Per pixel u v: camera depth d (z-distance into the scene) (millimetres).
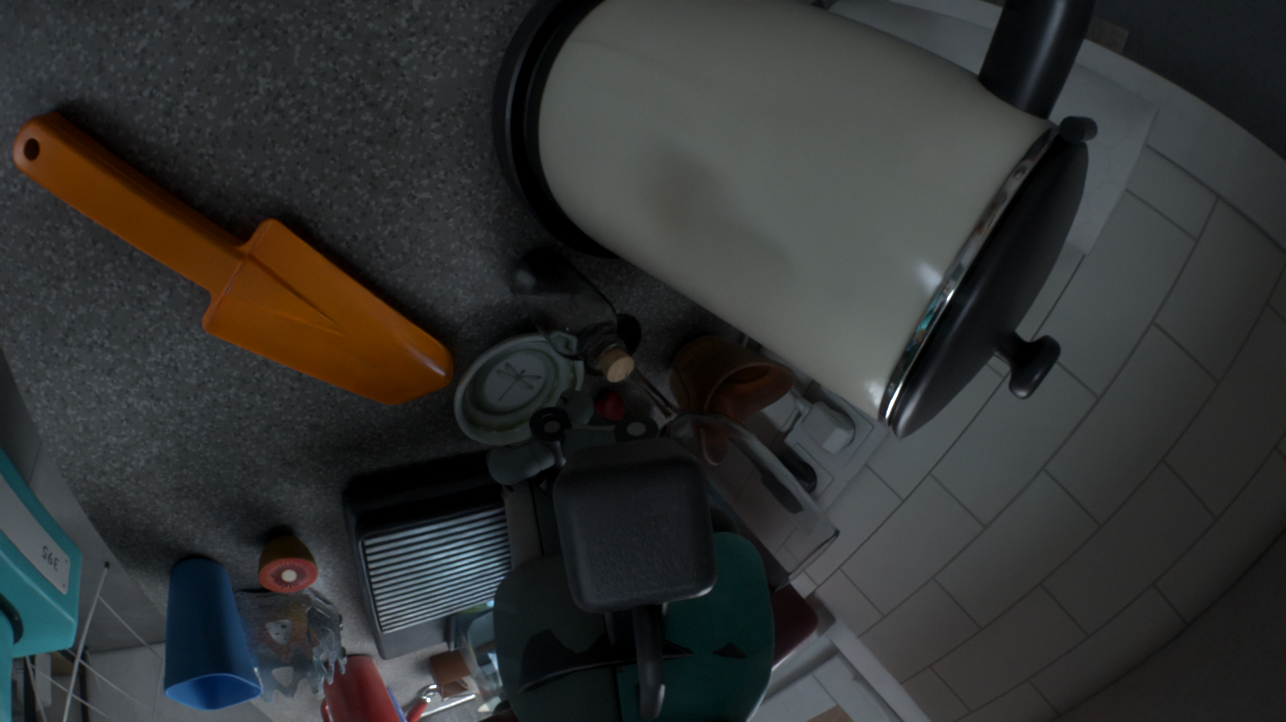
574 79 159
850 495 440
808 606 340
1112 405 249
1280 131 119
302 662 330
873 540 422
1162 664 185
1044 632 287
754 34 118
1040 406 296
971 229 85
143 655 1019
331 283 190
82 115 71
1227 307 166
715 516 122
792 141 109
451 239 229
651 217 157
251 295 163
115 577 856
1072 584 272
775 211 117
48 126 55
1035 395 298
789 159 110
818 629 449
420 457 314
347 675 399
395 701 519
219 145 124
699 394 369
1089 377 262
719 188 128
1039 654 288
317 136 152
